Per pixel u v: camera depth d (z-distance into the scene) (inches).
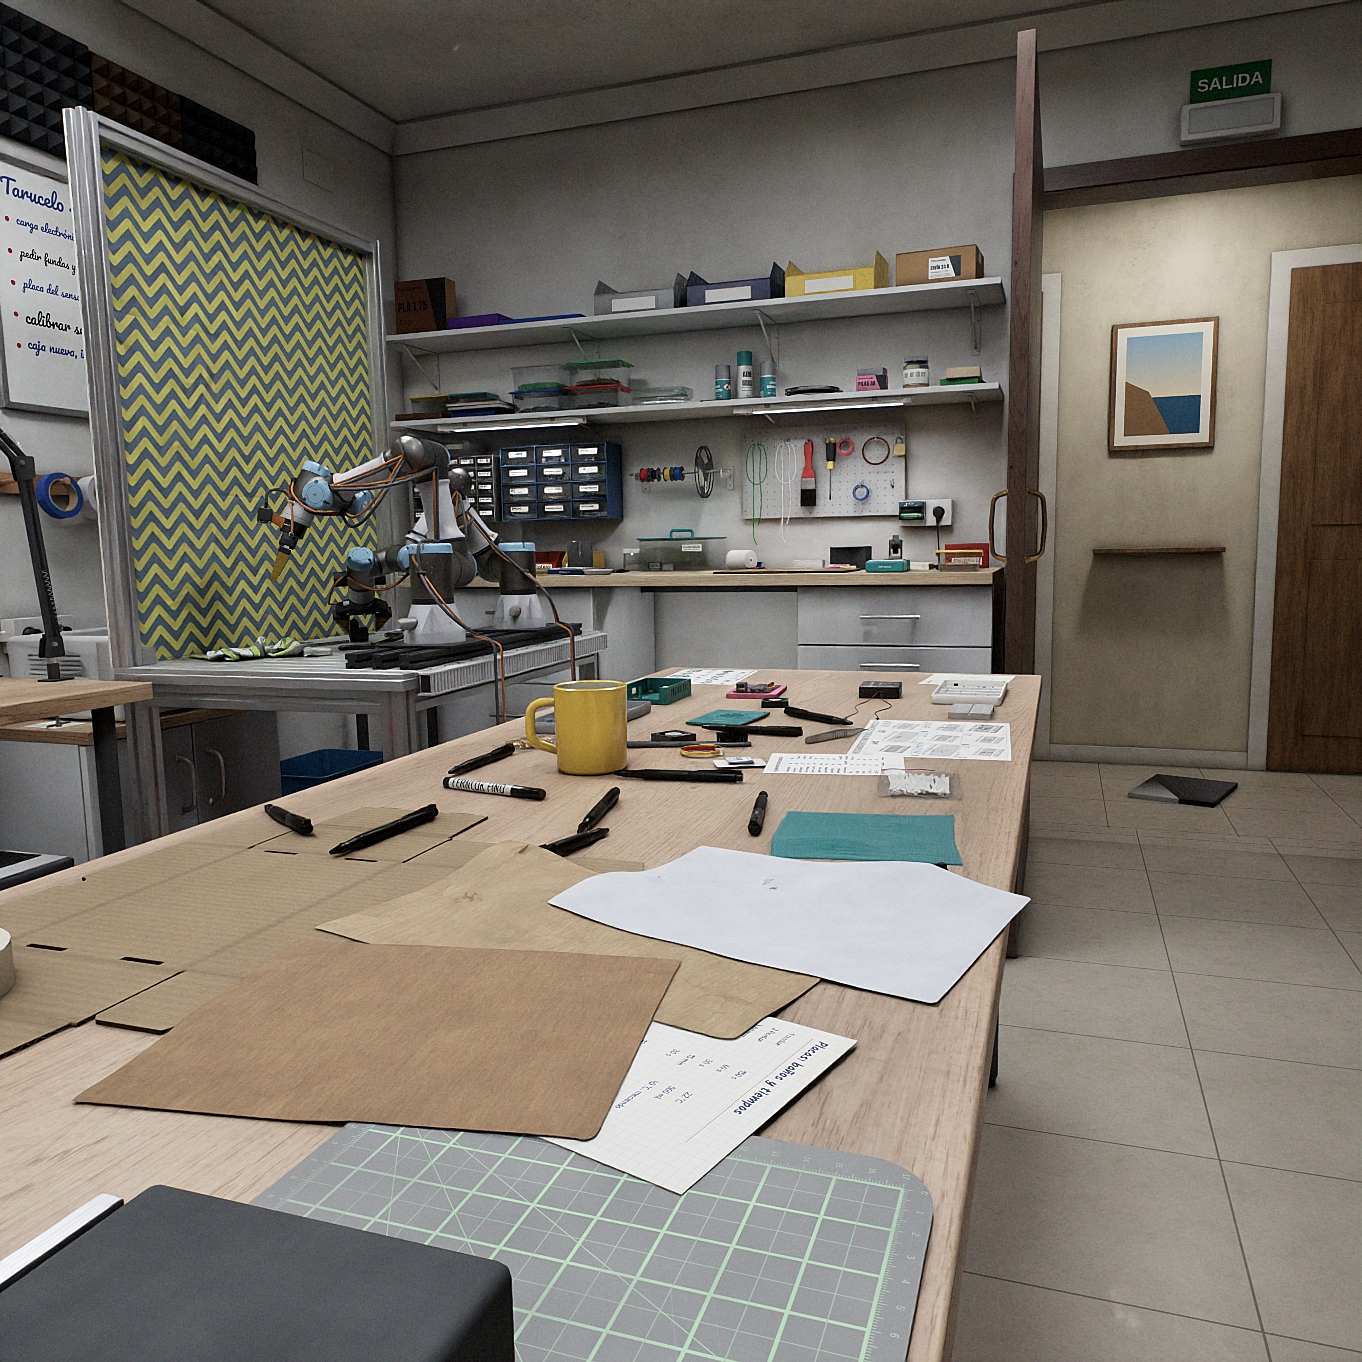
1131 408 178.72
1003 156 133.39
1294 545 173.20
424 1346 9.01
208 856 33.83
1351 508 169.76
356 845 34.07
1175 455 178.13
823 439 144.15
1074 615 186.40
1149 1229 61.39
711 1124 17.61
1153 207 174.77
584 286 153.58
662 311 138.08
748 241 145.08
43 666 96.73
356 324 117.95
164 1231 10.60
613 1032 20.85
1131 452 180.27
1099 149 129.80
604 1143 17.12
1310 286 168.13
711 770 43.45
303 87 140.33
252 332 102.48
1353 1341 52.69
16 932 27.34
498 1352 9.81
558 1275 14.10
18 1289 9.81
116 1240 10.48
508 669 92.89
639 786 43.00
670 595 155.02
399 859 33.12
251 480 102.77
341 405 115.72
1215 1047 82.96
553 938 25.97
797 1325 13.12
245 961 25.09
